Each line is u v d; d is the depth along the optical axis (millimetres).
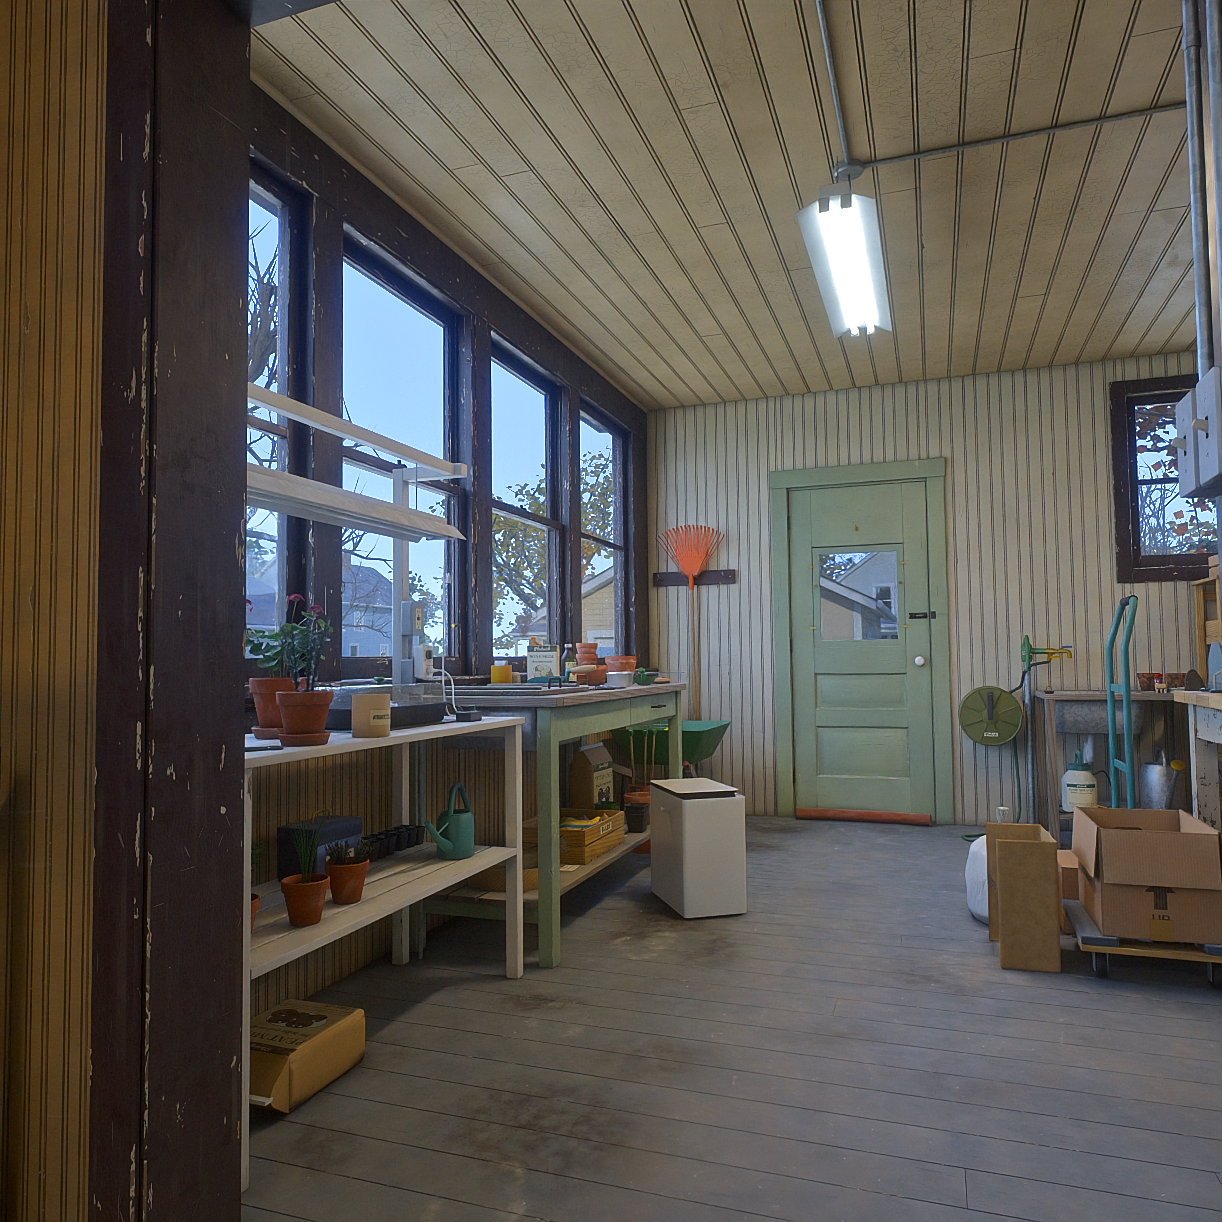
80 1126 1407
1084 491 5095
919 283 4016
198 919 1468
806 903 3598
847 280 3490
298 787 2639
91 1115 1377
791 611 5628
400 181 3108
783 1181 1688
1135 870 2640
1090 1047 2249
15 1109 1452
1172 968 2807
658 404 5865
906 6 2299
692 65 2518
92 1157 1373
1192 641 4887
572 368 4767
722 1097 2015
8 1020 1466
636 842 3857
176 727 1436
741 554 5747
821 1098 2005
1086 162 3040
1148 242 3632
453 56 2467
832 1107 1964
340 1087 2083
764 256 3717
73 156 1499
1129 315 4422
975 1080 2081
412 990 2694
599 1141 1836
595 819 3728
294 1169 1747
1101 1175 1696
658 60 2495
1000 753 5185
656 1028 2396
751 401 5767
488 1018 2476
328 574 2797
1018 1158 1757
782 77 2574
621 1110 1962
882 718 5417
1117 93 2664
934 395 5391
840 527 5548
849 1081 2084
